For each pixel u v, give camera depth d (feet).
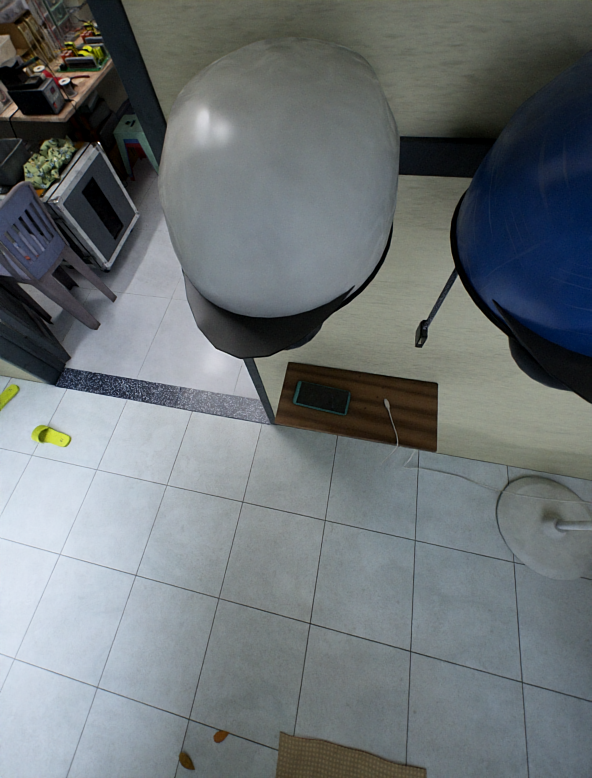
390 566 4.439
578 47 0.935
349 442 5.206
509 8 0.896
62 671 4.259
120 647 4.316
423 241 1.629
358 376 3.036
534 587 4.202
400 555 4.484
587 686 3.767
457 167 1.253
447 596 4.242
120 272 7.263
